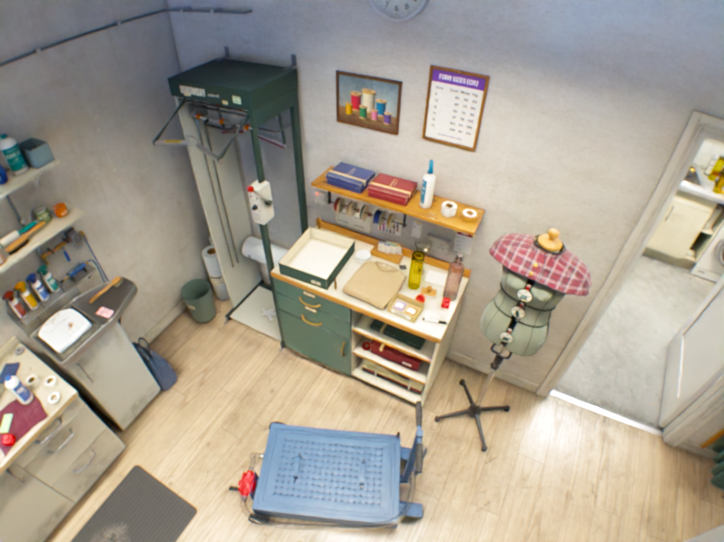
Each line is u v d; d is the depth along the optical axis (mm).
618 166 1671
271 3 1956
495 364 2203
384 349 2571
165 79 2454
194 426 2633
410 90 1927
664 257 3869
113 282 2278
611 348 3121
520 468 2445
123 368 2351
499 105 1770
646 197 1686
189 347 3107
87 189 2235
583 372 2962
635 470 2388
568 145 1728
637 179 1661
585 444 2544
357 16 1809
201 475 2394
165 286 3102
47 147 1765
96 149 2200
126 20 2022
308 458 2329
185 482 2355
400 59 1851
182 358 3030
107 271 2558
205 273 3496
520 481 2384
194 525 2172
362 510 2117
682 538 2043
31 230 1860
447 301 2265
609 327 3281
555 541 2110
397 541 2146
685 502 2201
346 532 2181
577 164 1760
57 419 1870
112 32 2010
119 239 2567
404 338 2419
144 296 2932
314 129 2346
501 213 2110
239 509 2256
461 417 2714
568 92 1592
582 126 1648
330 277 2373
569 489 2331
